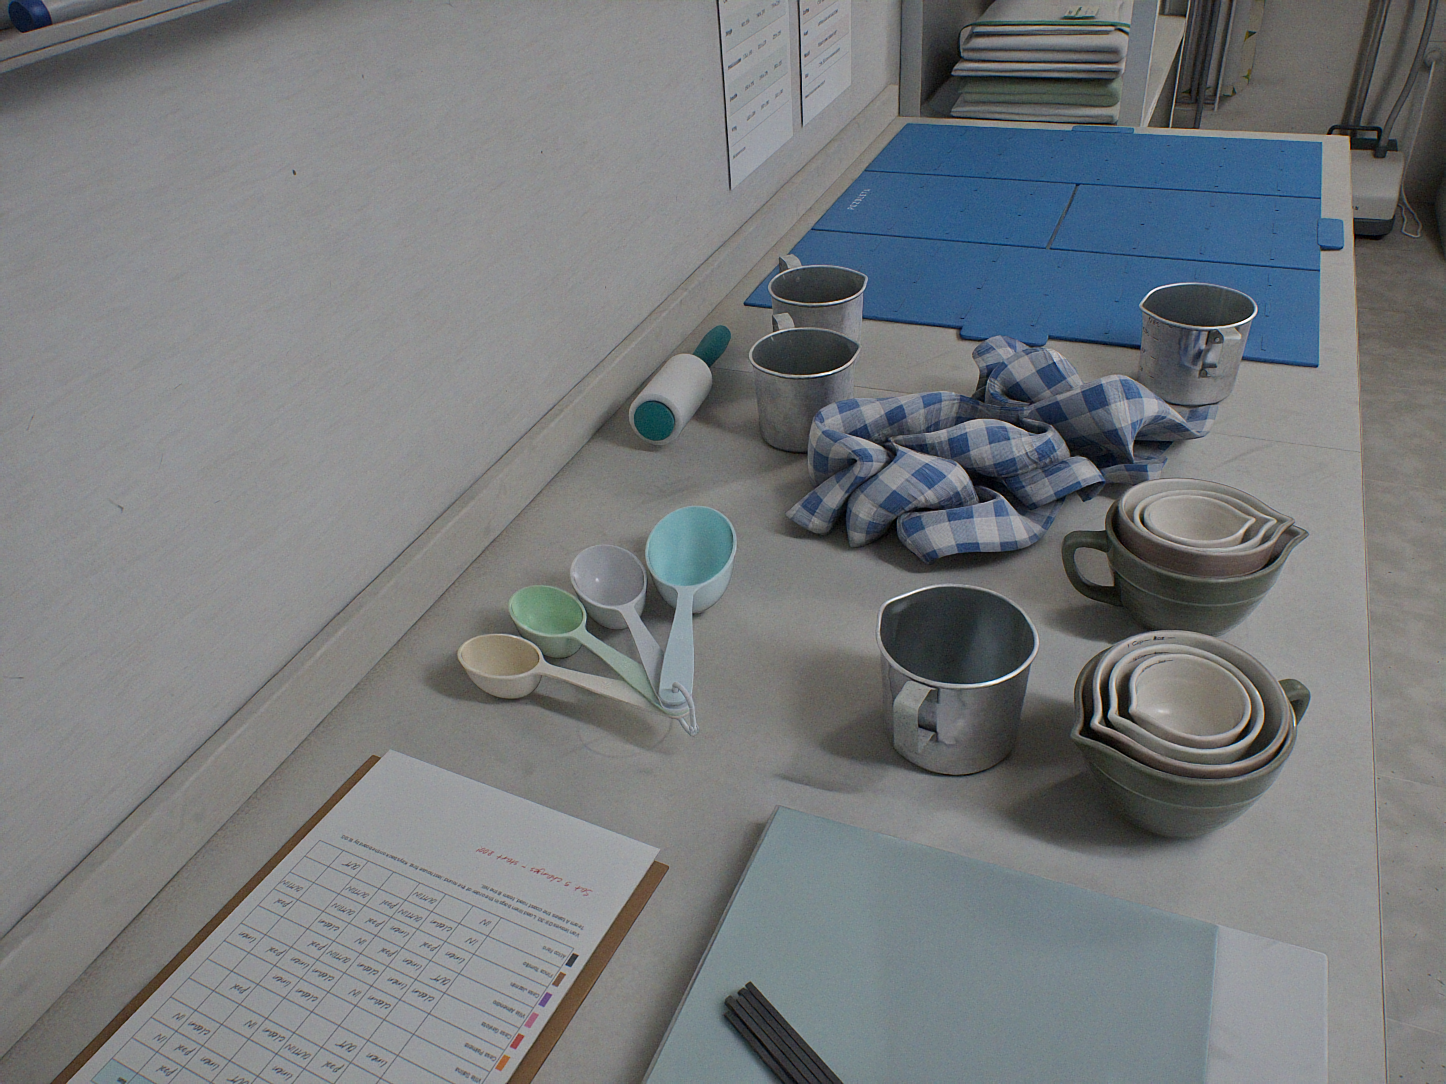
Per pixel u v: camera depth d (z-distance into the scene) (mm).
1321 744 721
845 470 920
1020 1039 551
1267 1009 558
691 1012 575
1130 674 678
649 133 1133
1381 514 2395
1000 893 618
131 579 654
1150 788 621
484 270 917
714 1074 547
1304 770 705
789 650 829
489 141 893
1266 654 790
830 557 916
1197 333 1015
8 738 599
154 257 630
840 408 962
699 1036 564
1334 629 805
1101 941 590
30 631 600
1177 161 1588
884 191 1576
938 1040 553
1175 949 583
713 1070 549
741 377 1176
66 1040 616
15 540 583
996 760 719
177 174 634
